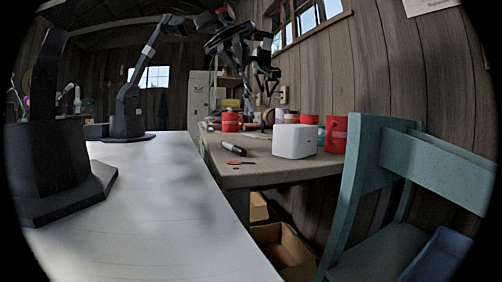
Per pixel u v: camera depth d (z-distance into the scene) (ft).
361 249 1.073
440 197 0.970
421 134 0.975
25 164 0.210
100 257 0.197
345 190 0.900
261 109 5.852
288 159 1.201
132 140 1.478
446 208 0.869
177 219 0.407
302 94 3.599
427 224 1.045
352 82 2.280
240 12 8.509
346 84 2.404
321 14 2.912
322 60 2.882
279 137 1.258
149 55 1.628
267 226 2.933
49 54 0.264
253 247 0.324
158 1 9.978
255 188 2.109
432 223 0.987
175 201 0.505
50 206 0.235
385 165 0.932
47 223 0.196
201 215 0.442
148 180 0.644
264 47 1.752
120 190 0.510
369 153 0.946
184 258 0.270
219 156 1.248
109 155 0.953
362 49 1.985
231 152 1.389
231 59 1.464
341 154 1.341
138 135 1.653
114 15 8.312
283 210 4.374
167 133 2.284
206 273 0.240
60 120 0.341
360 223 2.051
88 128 1.430
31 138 0.232
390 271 0.725
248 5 6.950
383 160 0.950
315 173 1.033
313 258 2.005
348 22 2.108
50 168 0.295
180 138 1.856
